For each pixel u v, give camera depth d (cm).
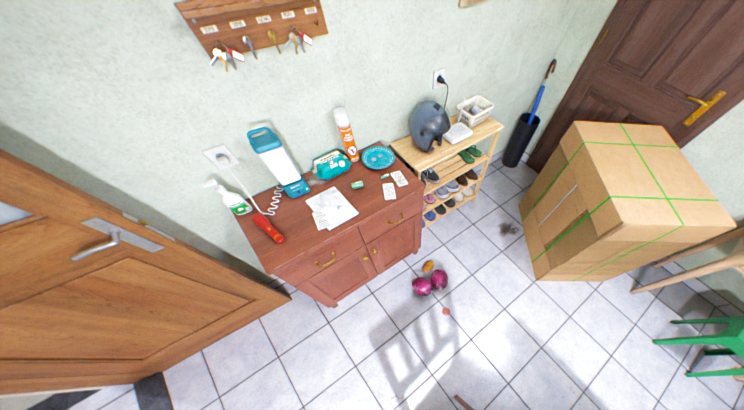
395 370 146.9
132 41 56.5
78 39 52.0
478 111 141.8
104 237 69.3
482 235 198.6
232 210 94.5
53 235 62.2
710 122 131.5
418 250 187.8
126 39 55.8
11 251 59.8
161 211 86.6
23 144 57.5
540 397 145.3
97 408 128.5
